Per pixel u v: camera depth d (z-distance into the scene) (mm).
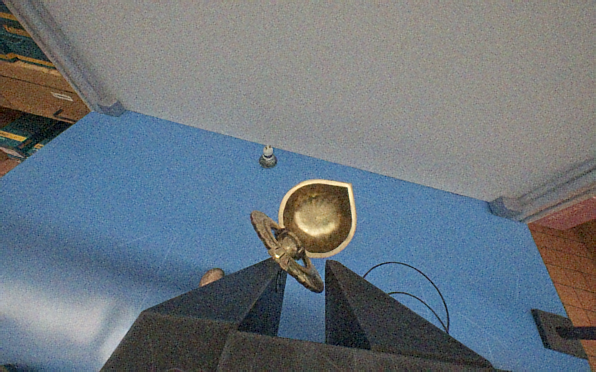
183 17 379
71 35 466
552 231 1420
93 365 303
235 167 531
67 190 454
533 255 467
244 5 341
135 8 387
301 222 182
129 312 343
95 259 383
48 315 331
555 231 1422
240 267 397
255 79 438
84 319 332
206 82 474
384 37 328
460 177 503
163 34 412
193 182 495
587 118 344
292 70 404
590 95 320
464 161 466
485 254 458
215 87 478
